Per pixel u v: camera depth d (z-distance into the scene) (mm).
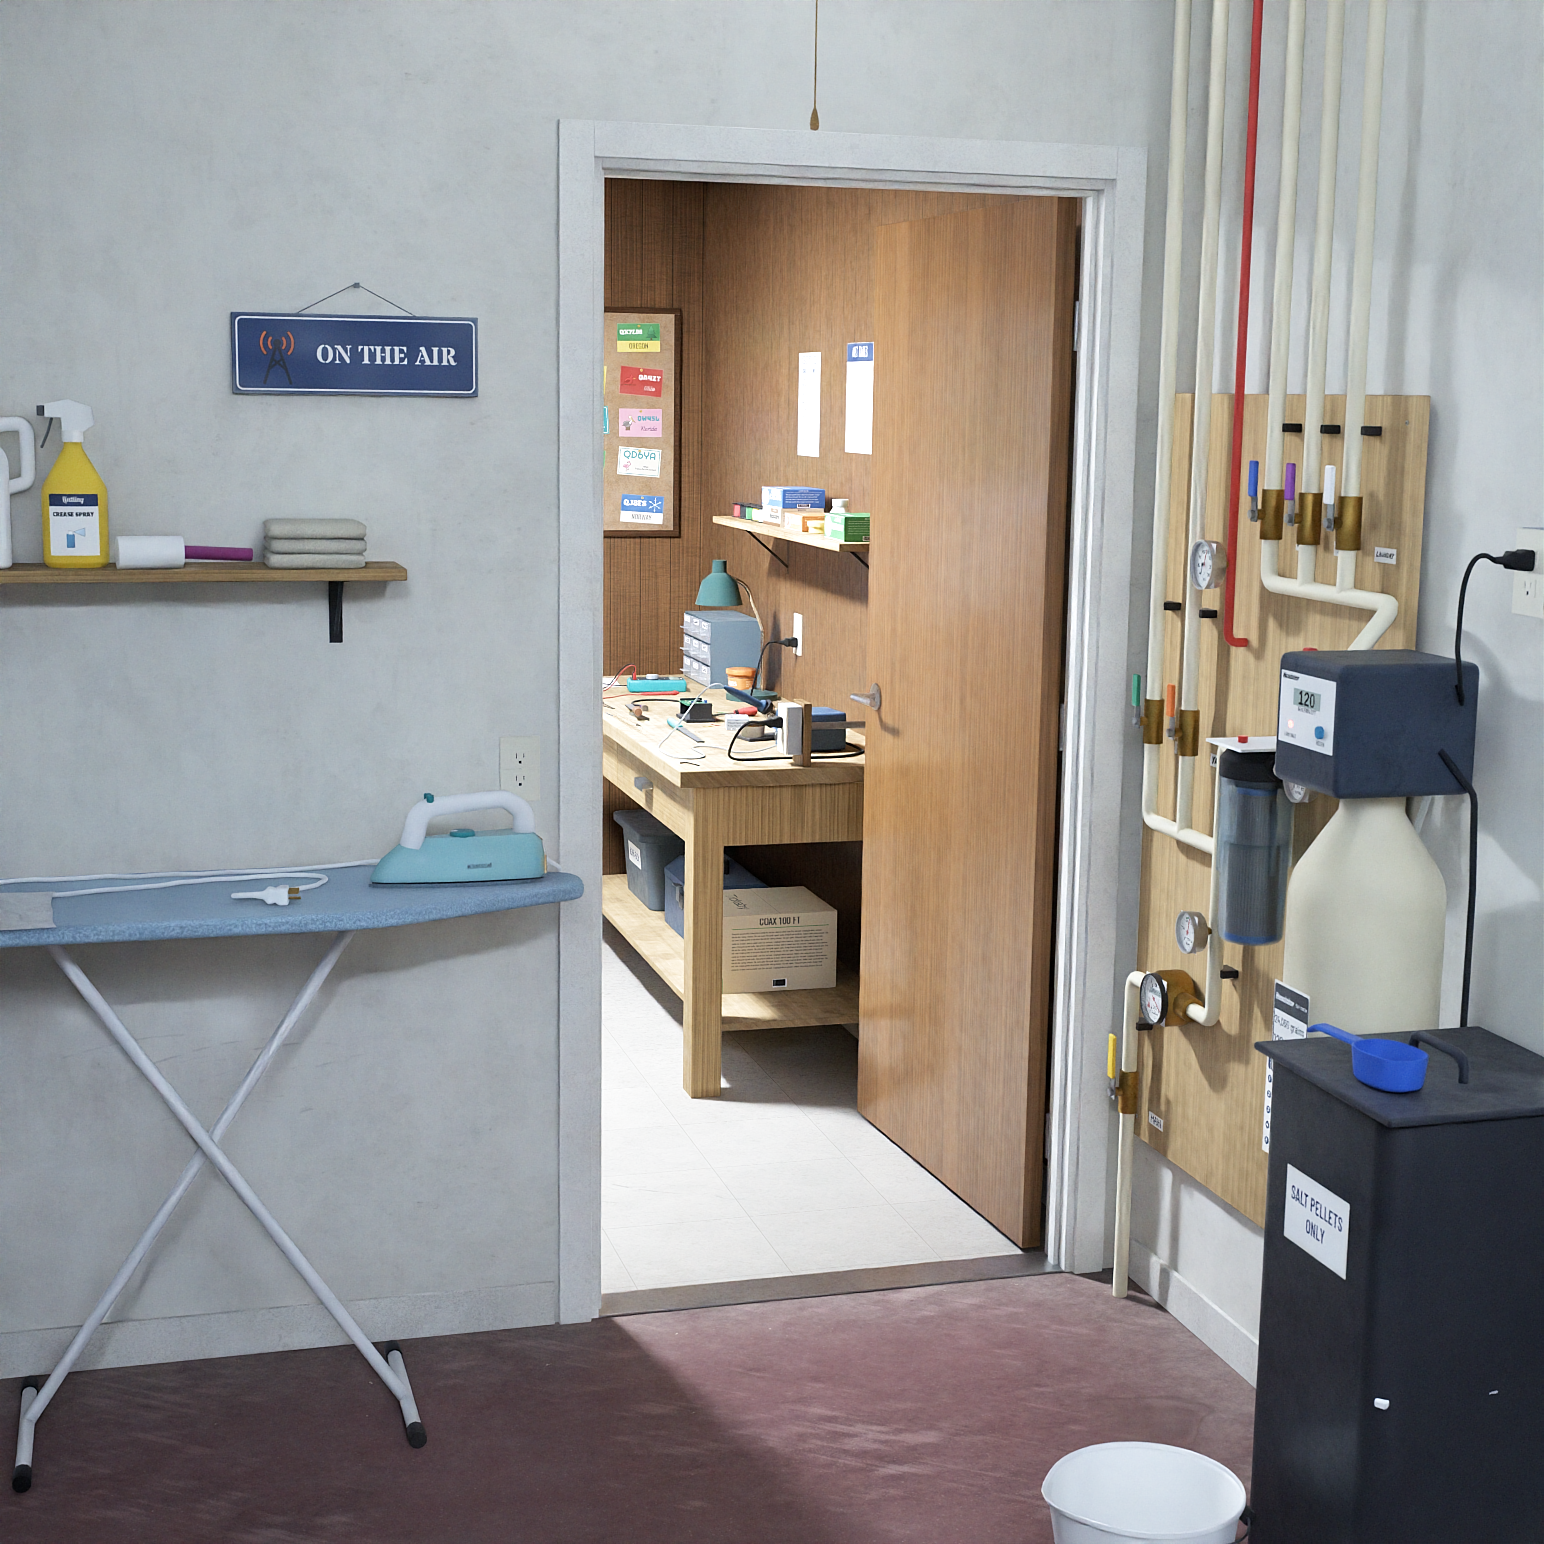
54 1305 3869
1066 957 4326
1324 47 3557
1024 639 4367
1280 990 3253
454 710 3895
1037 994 4408
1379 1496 2857
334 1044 3931
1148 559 4208
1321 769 3113
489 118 3753
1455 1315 2837
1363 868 3139
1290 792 3492
